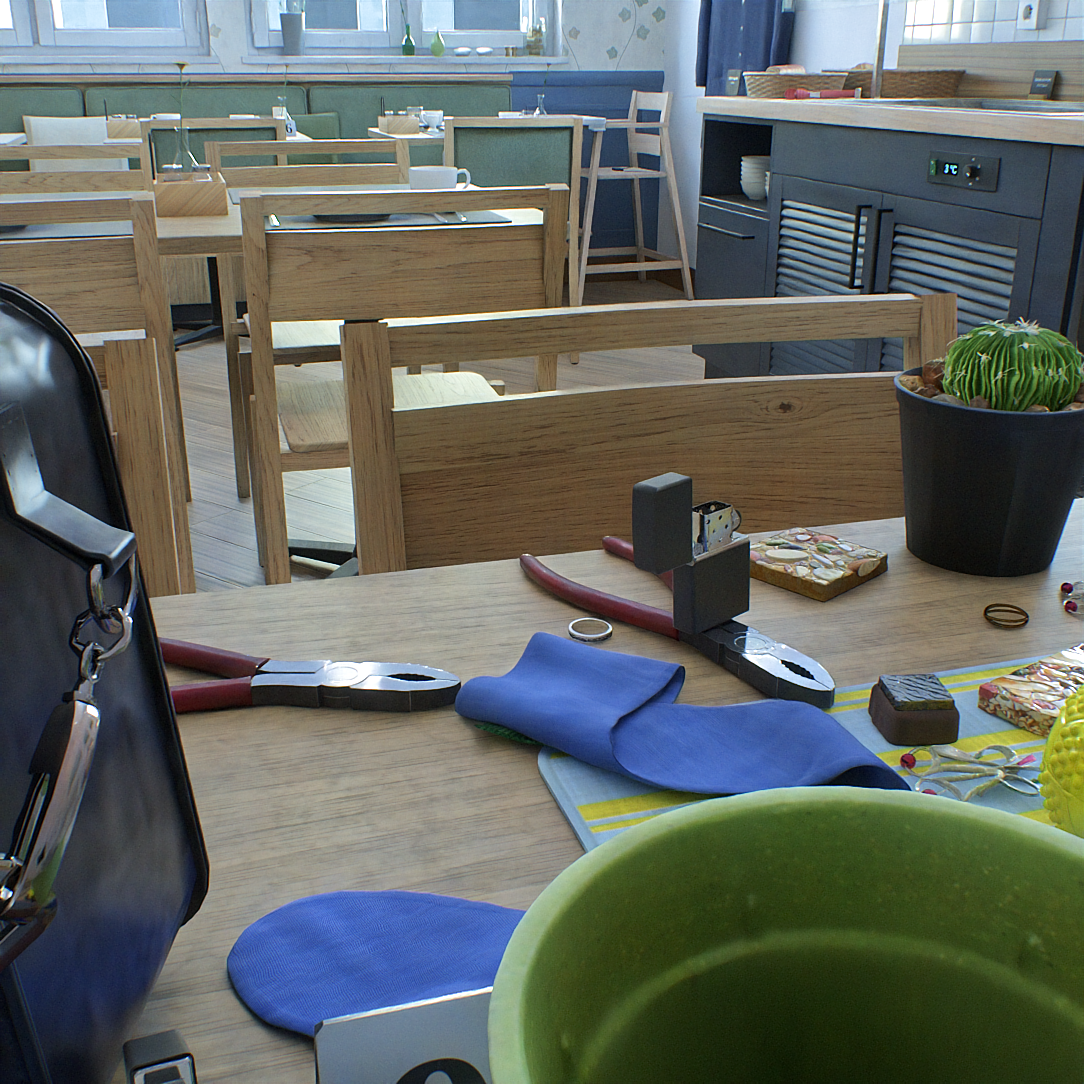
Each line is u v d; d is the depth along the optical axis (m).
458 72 5.509
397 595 0.603
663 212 5.931
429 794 0.438
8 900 0.223
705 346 3.949
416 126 4.624
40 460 0.270
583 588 0.586
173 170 2.212
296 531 2.808
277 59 5.259
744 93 4.772
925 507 0.628
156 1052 0.263
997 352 0.593
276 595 0.603
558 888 0.211
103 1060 0.278
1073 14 3.159
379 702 0.492
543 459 0.873
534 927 0.201
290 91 5.277
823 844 0.233
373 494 0.831
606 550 0.655
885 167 2.859
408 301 1.761
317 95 5.311
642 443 0.895
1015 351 0.589
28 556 0.260
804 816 0.232
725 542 0.534
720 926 0.233
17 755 0.250
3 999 0.237
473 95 5.485
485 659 0.538
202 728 0.482
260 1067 0.319
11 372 0.263
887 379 0.913
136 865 0.304
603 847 0.221
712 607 0.538
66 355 0.292
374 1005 0.336
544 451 0.871
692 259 5.655
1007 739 0.469
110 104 5.093
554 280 1.820
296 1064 0.320
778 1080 0.241
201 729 0.481
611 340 0.877
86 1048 0.270
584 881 0.213
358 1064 0.258
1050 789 0.380
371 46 5.459
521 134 4.075
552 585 0.597
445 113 5.474
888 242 2.878
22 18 5.054
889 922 0.233
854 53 4.174
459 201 1.706
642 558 0.512
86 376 0.295
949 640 0.555
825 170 3.120
